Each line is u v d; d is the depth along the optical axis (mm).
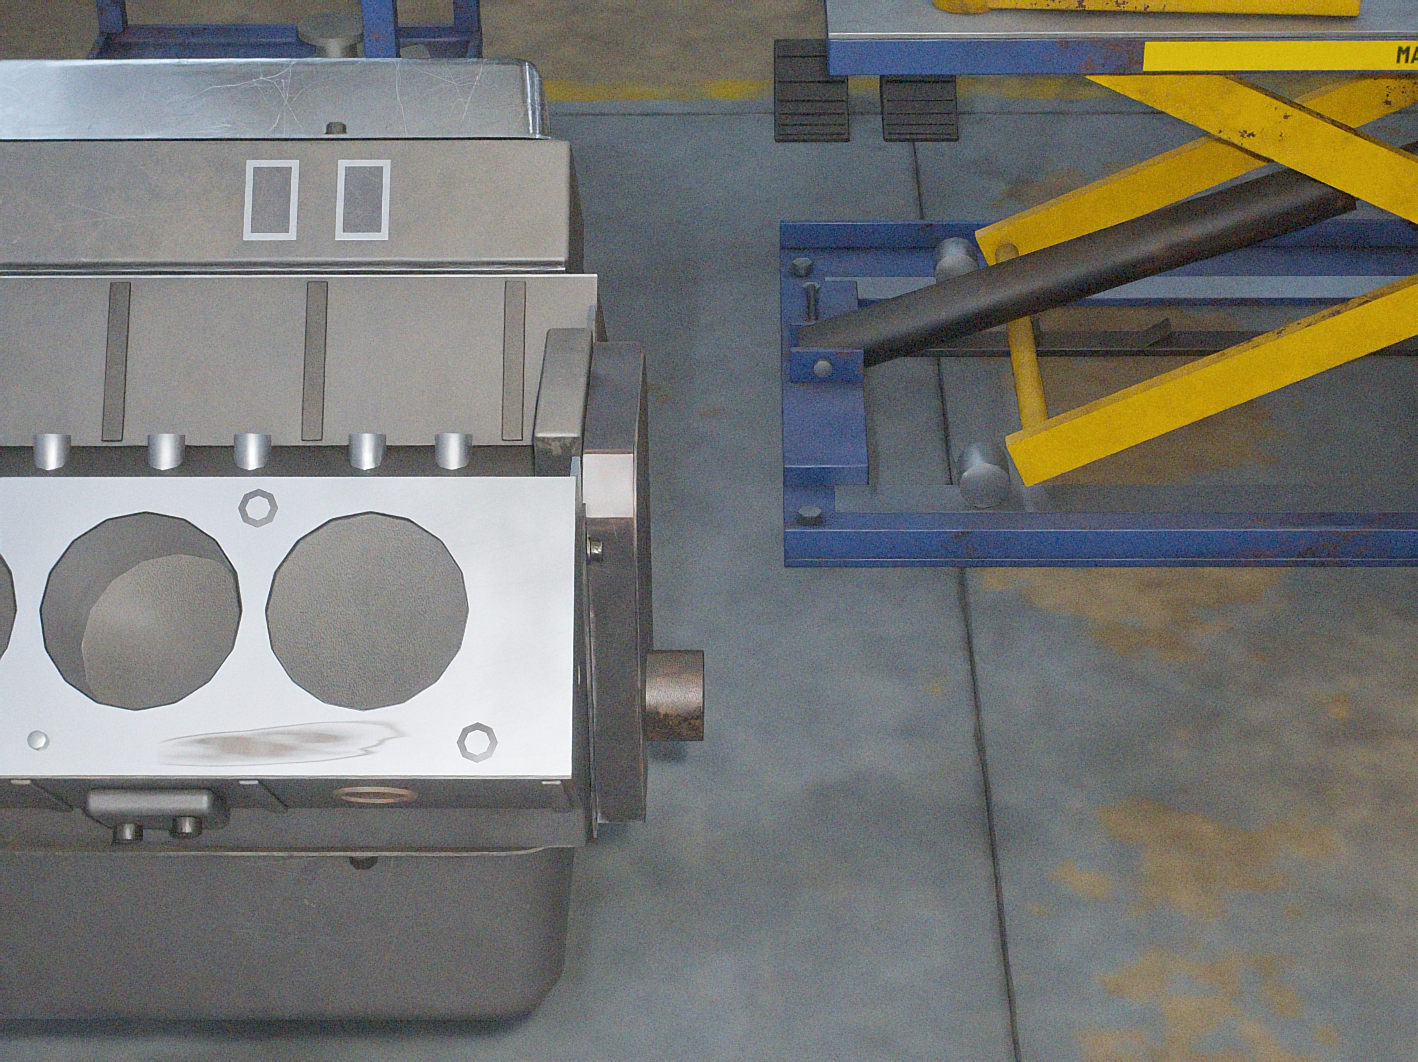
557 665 1425
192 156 1650
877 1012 2623
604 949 2702
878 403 3585
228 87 1680
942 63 2859
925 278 3846
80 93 1680
